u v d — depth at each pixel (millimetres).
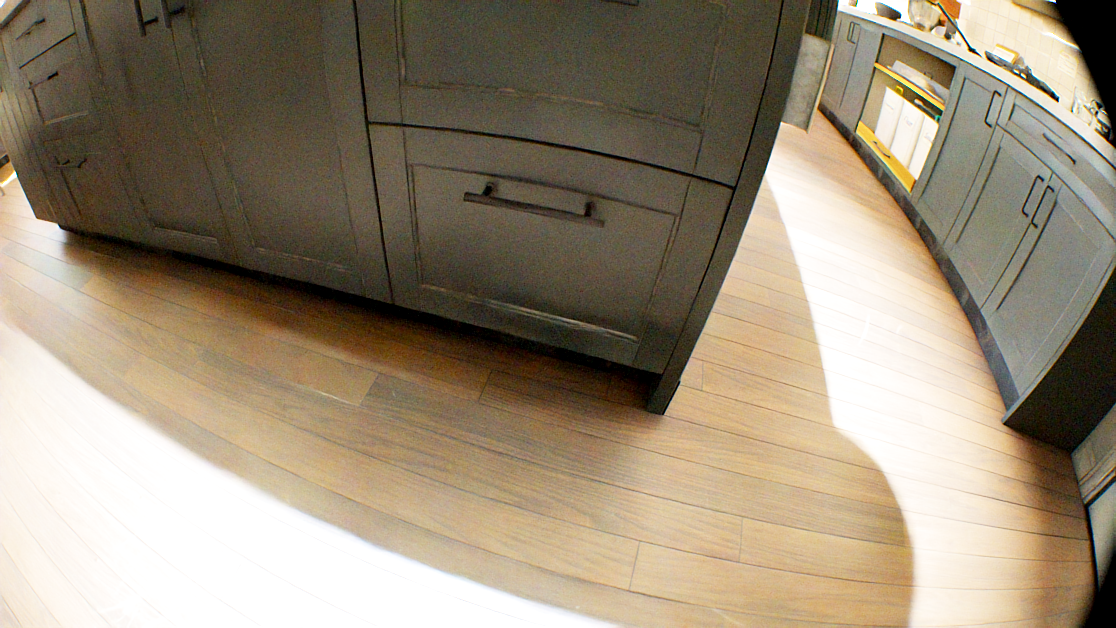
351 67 528
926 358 880
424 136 575
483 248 687
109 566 561
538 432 778
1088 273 353
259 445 751
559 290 693
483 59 480
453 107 532
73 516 610
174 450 732
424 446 759
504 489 706
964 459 655
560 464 736
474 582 604
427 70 511
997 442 665
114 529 609
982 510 556
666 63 410
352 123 593
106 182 911
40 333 944
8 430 716
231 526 644
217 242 905
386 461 739
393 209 683
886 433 735
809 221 1317
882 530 591
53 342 920
